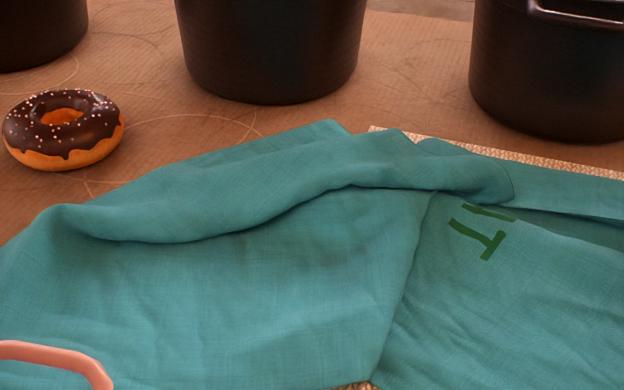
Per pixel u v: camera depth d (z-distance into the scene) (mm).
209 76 696
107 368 435
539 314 472
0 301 461
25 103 619
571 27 542
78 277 499
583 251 505
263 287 493
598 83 600
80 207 515
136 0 923
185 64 776
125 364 438
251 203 530
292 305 469
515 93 642
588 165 628
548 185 582
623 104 616
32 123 593
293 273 501
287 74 672
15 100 706
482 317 469
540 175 591
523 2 584
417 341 451
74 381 427
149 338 455
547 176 589
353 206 528
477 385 424
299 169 541
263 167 550
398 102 715
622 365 438
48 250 502
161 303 480
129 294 487
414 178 535
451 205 543
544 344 451
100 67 767
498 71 647
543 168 597
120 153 632
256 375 428
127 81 742
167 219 527
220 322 467
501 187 552
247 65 665
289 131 663
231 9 630
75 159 592
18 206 568
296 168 543
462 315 470
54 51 762
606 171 613
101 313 472
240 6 626
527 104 639
